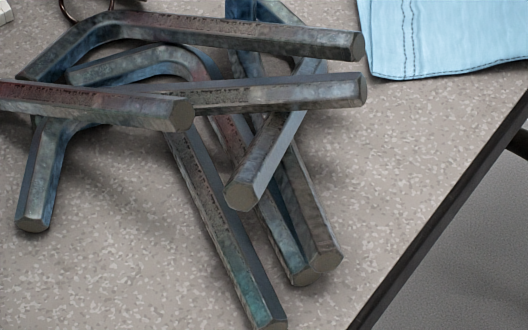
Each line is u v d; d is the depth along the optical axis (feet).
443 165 2.290
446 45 2.424
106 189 2.271
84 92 2.153
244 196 2.009
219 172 2.288
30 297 2.149
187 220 2.231
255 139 2.120
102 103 2.118
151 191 2.267
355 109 2.364
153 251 2.196
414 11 2.476
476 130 2.333
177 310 2.130
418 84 2.396
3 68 2.432
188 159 2.246
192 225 2.225
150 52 2.382
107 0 2.527
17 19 2.501
